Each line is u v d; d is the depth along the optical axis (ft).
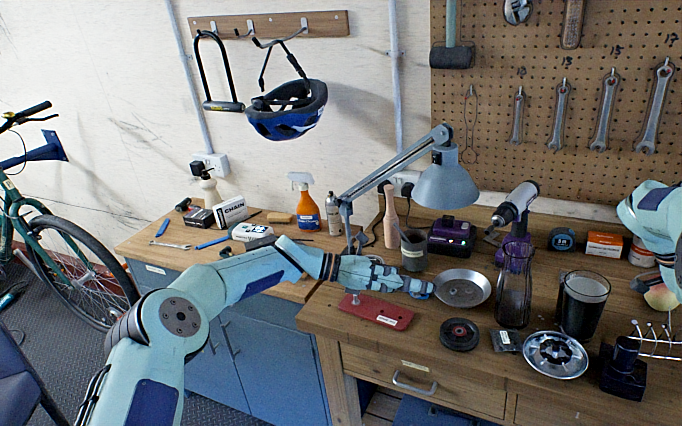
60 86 6.549
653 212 1.879
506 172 4.206
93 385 1.612
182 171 6.334
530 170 4.098
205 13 4.852
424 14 3.896
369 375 3.825
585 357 3.007
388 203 4.196
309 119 4.265
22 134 7.639
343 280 2.927
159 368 1.633
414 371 3.545
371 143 4.778
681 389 2.813
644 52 3.290
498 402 3.312
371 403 5.381
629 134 3.602
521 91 3.790
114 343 1.769
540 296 3.651
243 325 4.943
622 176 3.784
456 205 2.760
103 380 1.615
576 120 3.719
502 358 3.140
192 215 5.434
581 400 2.820
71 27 5.839
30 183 8.370
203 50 5.113
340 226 4.952
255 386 5.524
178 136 6.008
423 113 4.357
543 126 3.856
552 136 3.865
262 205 5.981
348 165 5.051
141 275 5.357
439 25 3.806
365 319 3.592
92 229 8.241
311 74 4.670
